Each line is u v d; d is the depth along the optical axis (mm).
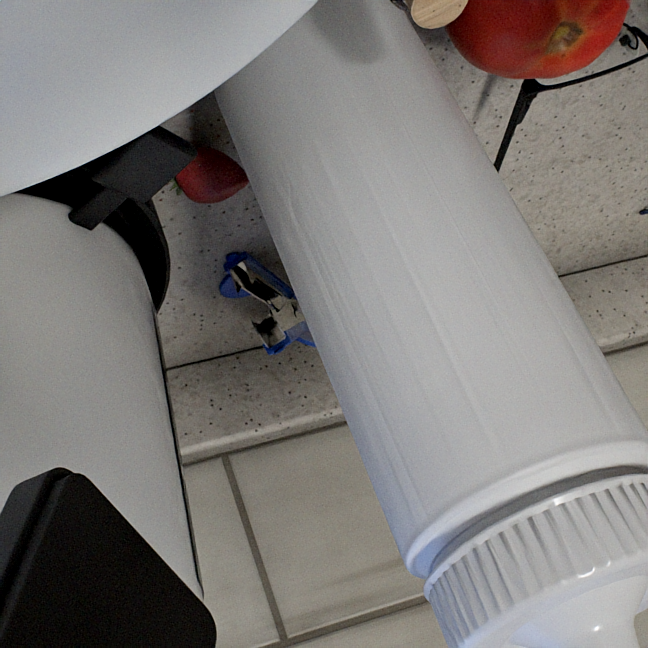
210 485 504
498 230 270
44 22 224
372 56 302
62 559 106
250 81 315
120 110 250
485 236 267
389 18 318
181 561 322
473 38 342
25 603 99
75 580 106
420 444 245
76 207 355
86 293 343
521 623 231
